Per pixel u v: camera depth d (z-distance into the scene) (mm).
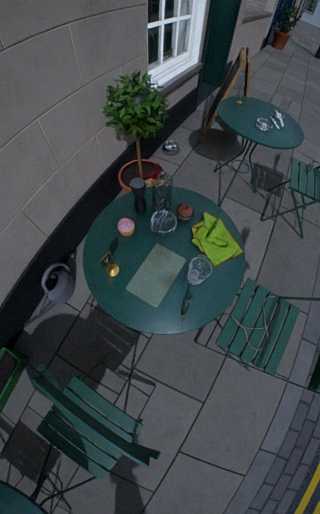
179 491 932
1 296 952
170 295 652
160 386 1173
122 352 1233
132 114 796
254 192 1740
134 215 750
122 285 655
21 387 1098
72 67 657
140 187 607
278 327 891
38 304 1295
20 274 1039
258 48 3401
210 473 981
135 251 699
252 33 2448
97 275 662
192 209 723
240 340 865
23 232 929
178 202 781
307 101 2660
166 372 1204
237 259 709
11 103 541
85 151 1053
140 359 1224
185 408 1132
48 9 405
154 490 929
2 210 754
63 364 1180
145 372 1197
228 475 976
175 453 1026
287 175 1877
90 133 1006
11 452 934
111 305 631
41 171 851
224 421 1107
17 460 919
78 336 1250
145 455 433
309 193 1209
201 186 1726
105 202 1525
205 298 654
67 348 1217
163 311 633
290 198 1757
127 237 716
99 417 722
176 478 965
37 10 381
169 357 1237
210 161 1852
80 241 1463
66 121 817
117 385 1159
